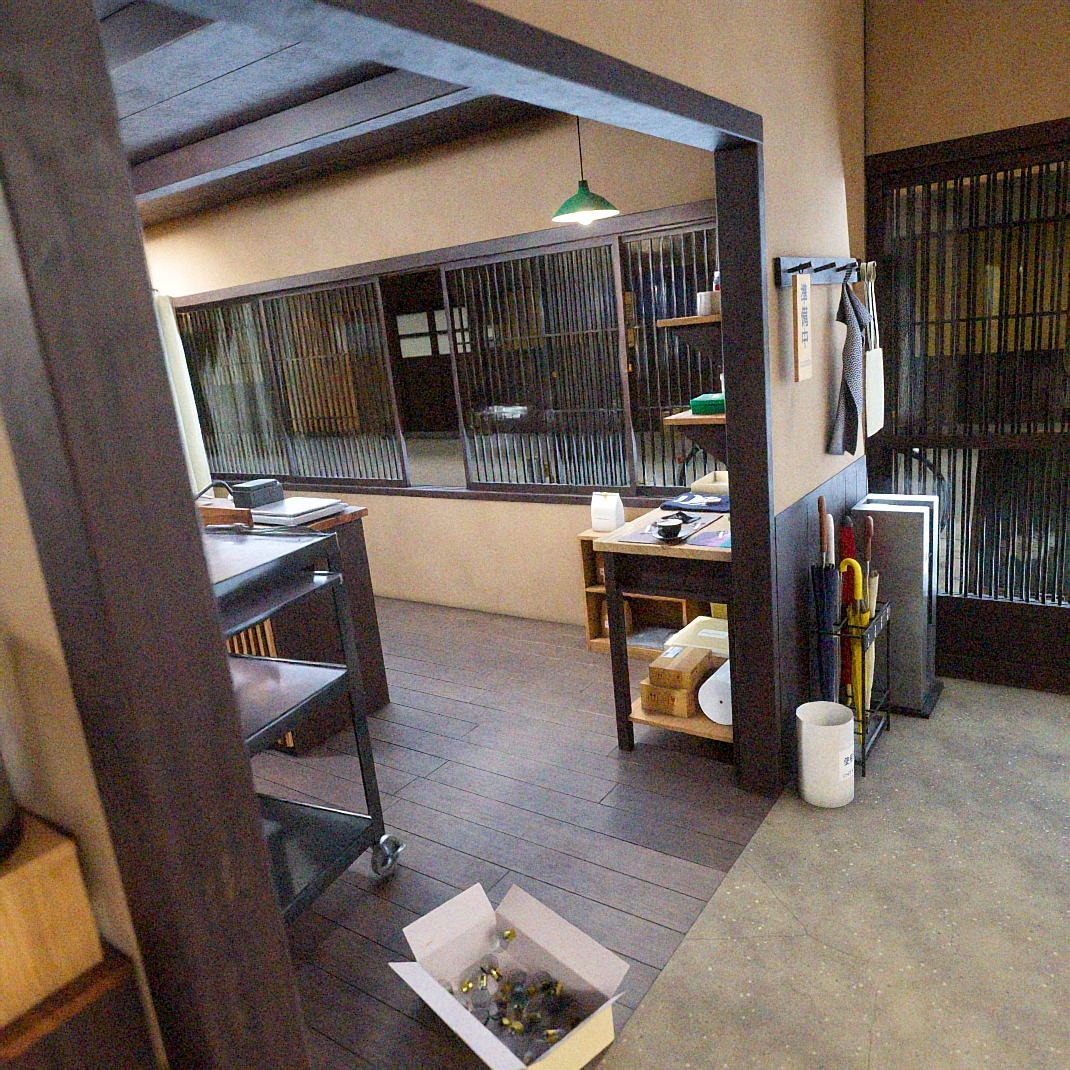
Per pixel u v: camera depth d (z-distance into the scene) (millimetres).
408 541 4915
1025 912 2073
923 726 2998
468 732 3306
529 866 2445
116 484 843
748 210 2233
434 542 4793
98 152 809
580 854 2477
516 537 4430
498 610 4641
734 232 2269
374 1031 1916
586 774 2912
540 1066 1682
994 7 2697
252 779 1001
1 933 947
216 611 946
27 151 758
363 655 3500
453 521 4664
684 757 2954
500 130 3854
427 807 2810
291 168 4280
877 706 2840
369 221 4452
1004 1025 1766
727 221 2272
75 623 889
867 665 2818
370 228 4460
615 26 1578
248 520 2982
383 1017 1953
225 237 5155
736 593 2546
